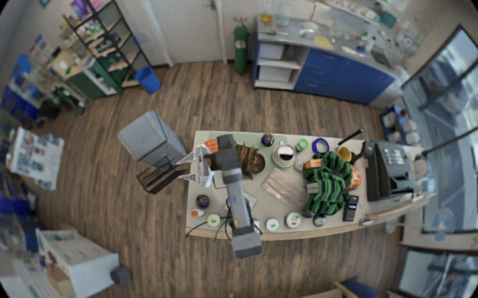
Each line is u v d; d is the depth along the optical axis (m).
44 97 1.597
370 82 1.492
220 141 0.464
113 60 1.585
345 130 1.914
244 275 1.385
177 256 1.444
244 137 0.914
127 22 1.281
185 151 1.812
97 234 1.439
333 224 0.751
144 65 2.170
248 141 0.906
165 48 1.888
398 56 1.297
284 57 1.672
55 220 1.378
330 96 2.075
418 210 1.118
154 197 1.658
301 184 0.831
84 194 1.615
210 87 2.120
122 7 1.029
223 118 1.962
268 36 1.237
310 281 1.317
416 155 0.865
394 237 1.367
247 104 2.024
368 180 0.799
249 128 1.917
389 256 1.272
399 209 0.623
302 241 1.497
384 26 0.996
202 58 2.241
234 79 2.161
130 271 1.316
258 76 1.992
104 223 1.506
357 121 1.963
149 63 2.128
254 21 1.510
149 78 1.829
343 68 1.379
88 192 1.630
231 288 1.326
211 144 0.893
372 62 1.215
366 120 1.973
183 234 1.534
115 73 1.887
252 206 0.790
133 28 1.409
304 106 2.021
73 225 1.421
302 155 0.883
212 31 1.740
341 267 1.340
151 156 1.256
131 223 1.541
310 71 1.593
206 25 1.637
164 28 1.598
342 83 1.667
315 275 1.340
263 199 0.810
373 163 0.766
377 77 1.364
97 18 0.791
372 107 2.059
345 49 1.239
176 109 2.016
